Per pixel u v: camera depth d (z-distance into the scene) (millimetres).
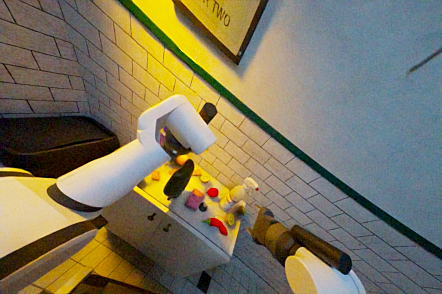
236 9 413
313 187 609
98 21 592
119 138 954
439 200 492
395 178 494
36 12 604
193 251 617
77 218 181
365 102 419
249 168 683
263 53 440
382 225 592
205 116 274
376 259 688
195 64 519
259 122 539
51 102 765
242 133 598
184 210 563
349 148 488
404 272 671
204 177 710
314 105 459
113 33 592
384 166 485
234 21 425
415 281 675
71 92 791
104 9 561
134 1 512
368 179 521
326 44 389
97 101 835
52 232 158
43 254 148
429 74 371
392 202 536
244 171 705
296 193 657
